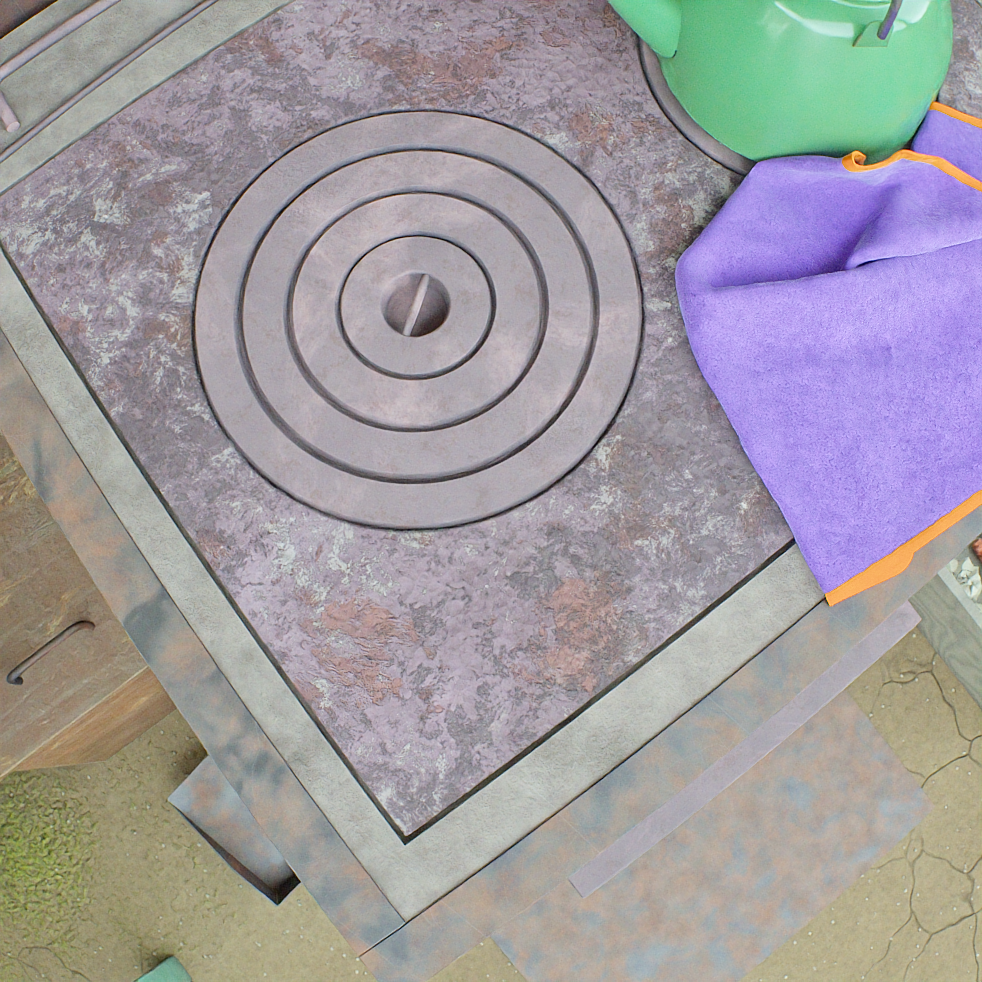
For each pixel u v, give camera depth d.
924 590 1.231
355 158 0.667
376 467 0.624
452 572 0.612
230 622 0.606
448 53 0.682
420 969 0.566
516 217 0.657
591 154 0.667
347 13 0.689
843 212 0.655
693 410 0.633
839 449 0.623
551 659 0.603
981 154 0.668
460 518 0.619
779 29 0.567
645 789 0.588
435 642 0.604
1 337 0.638
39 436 0.625
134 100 0.678
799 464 0.622
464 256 0.652
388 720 0.595
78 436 0.628
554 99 0.675
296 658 0.602
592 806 0.585
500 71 0.679
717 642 0.607
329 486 0.622
